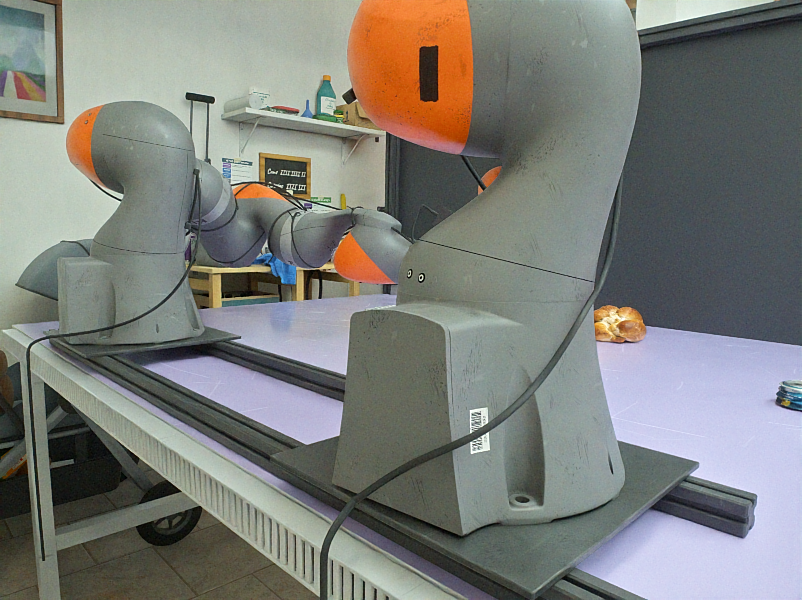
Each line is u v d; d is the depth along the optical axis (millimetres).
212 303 2119
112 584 1628
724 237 1429
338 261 1266
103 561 1741
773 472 597
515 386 431
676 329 1529
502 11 407
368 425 437
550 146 434
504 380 426
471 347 409
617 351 1229
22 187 2006
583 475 434
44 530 1448
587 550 381
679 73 1476
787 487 560
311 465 513
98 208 2191
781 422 763
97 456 2048
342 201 2975
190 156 1071
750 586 397
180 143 1045
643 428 736
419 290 463
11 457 1559
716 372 1049
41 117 2007
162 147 1017
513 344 430
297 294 2369
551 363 420
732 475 590
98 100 2151
